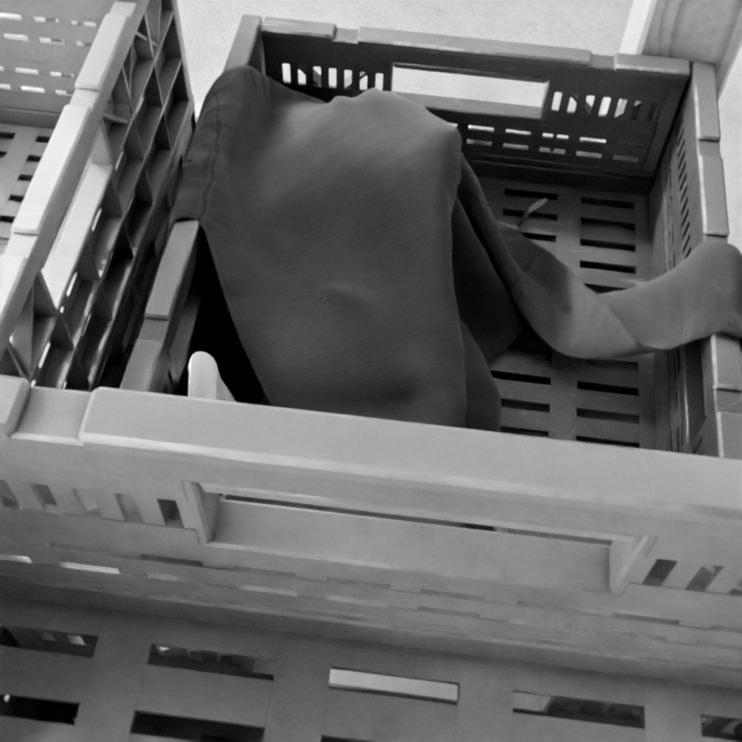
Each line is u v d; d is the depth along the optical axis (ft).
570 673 0.971
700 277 1.740
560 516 0.712
